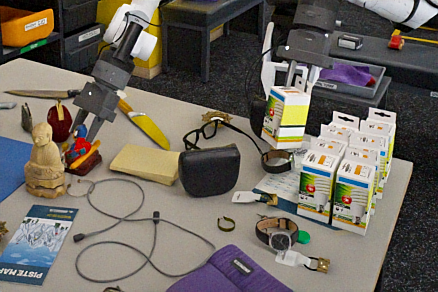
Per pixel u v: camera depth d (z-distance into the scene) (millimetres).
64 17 3341
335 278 940
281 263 973
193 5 3523
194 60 3554
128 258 984
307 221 1085
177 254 994
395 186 1202
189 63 3580
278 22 1600
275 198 1142
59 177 1152
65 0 3283
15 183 1200
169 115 1522
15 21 2931
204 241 1028
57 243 1016
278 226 1060
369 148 1131
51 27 3174
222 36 4461
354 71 2444
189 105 1583
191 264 970
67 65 3431
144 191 1179
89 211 1112
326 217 1077
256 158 1309
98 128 1269
